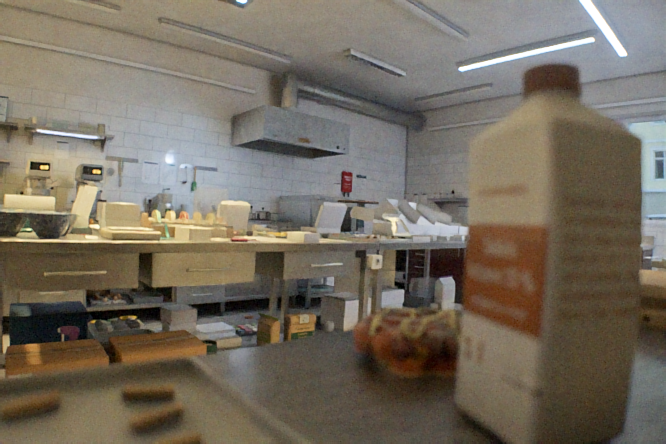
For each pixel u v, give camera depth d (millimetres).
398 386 272
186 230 1680
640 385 263
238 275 1721
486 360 210
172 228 1784
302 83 4893
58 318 1769
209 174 4527
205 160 4491
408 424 217
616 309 183
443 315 365
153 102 4093
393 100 6015
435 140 6273
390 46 4098
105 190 3812
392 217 2749
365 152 6094
